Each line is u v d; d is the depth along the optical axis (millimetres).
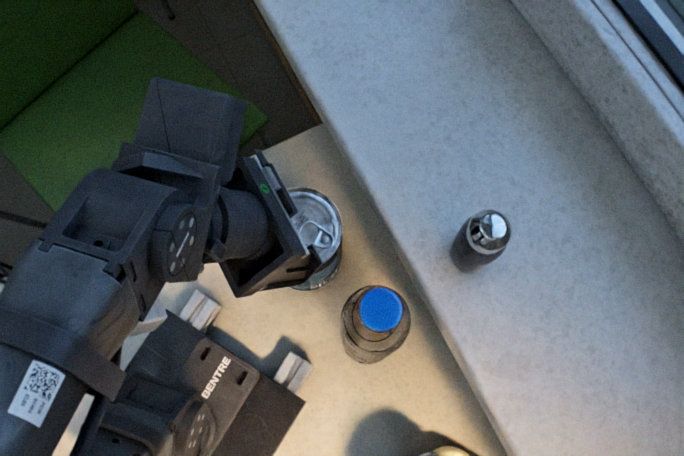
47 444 228
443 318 469
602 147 517
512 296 474
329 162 684
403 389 604
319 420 594
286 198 463
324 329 623
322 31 553
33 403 217
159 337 583
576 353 459
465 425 592
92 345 250
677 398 447
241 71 1572
